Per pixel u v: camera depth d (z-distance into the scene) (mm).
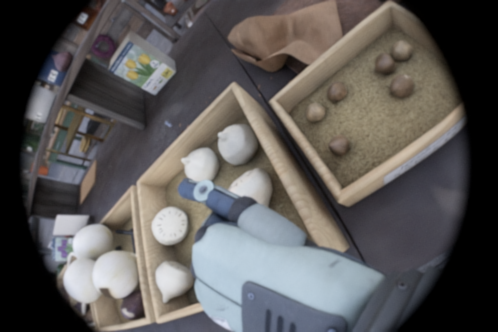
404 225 181
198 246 92
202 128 298
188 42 568
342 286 60
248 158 252
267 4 396
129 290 306
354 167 199
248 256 79
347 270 66
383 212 196
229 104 280
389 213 192
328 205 231
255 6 419
